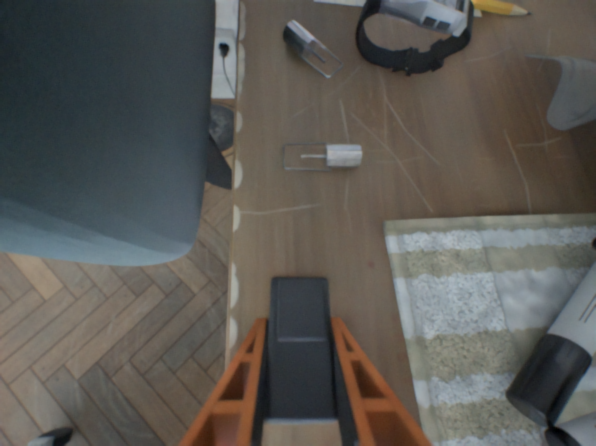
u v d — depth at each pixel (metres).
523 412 0.109
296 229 0.136
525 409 0.106
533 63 0.189
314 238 0.136
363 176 0.149
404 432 0.059
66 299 0.782
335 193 0.145
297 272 0.130
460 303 0.127
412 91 0.172
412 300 0.126
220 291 0.824
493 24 0.198
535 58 0.190
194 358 0.762
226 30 0.793
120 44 0.083
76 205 0.076
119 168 0.092
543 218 0.146
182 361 0.757
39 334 0.749
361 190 0.147
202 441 0.058
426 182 0.152
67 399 0.709
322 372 0.078
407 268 0.130
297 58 0.172
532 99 0.178
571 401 0.118
